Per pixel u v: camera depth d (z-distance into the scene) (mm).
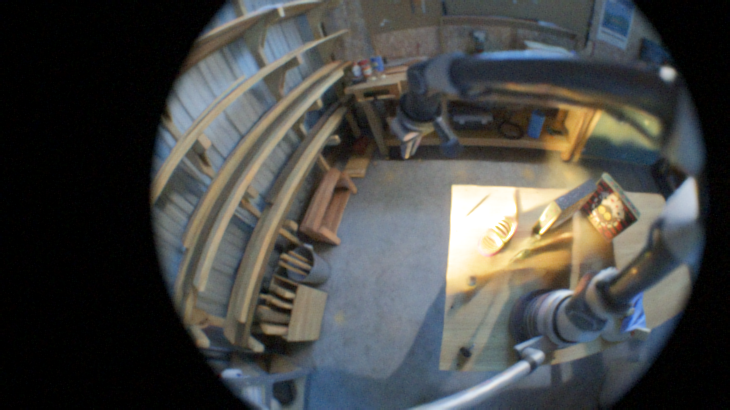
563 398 607
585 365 714
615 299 132
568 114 1868
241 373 440
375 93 1315
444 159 1974
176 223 437
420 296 1232
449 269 538
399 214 1645
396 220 1613
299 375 719
